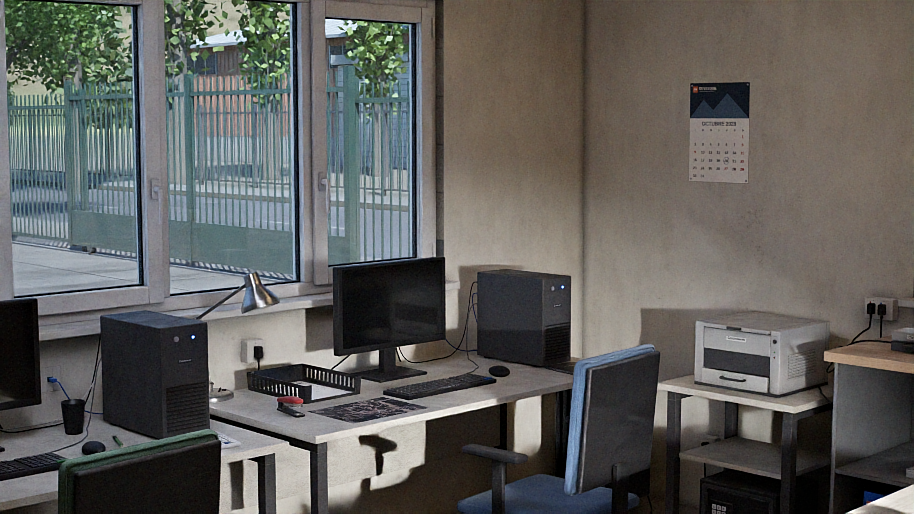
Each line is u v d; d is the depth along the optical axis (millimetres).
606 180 6002
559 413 5780
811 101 5215
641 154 5847
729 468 5431
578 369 3974
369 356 5261
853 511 2690
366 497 5305
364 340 4837
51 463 3617
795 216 5308
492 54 5620
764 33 5346
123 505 2891
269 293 4423
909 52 4900
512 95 5725
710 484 5116
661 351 5848
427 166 5441
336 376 4962
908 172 4940
